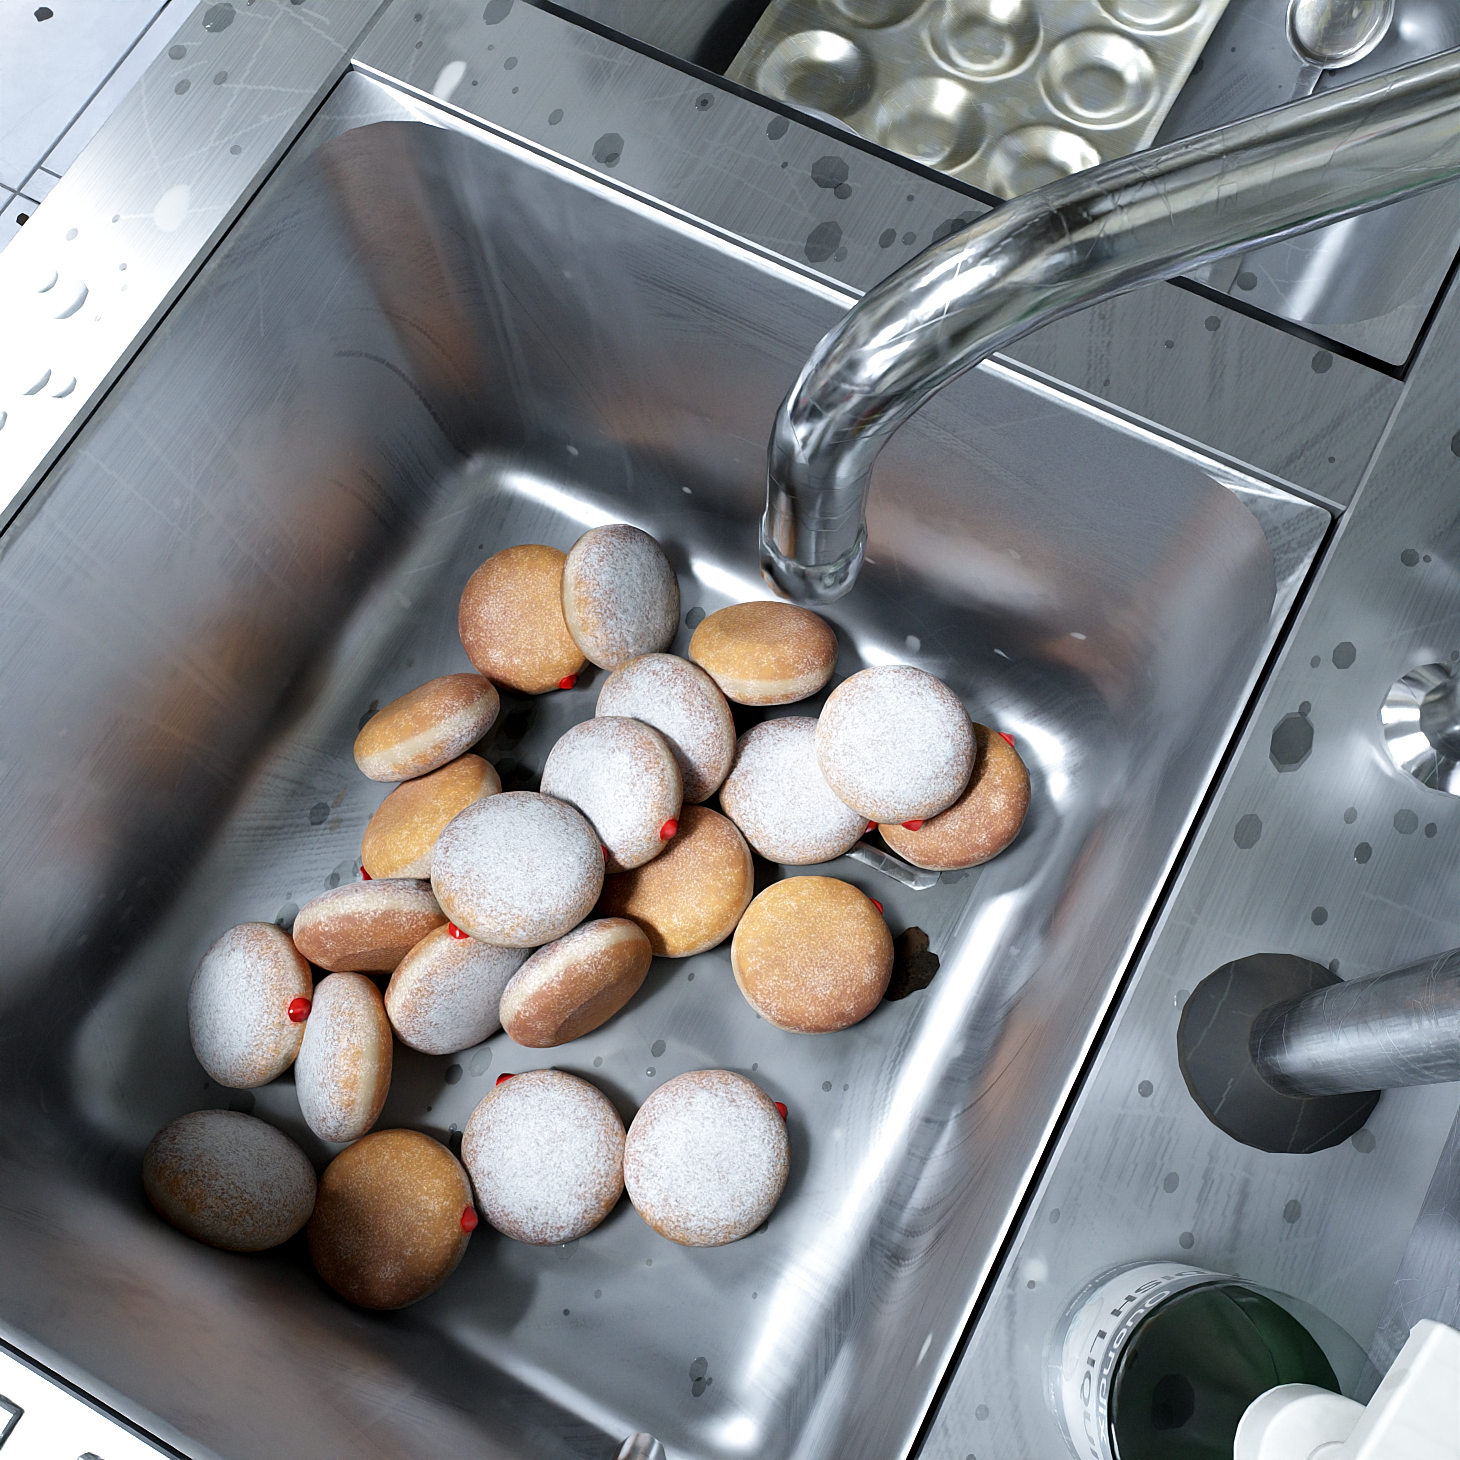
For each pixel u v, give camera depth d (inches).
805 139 24.15
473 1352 29.08
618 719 30.55
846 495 11.19
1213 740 21.17
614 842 29.82
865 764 30.24
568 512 35.04
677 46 36.14
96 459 23.08
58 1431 18.60
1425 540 21.76
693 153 24.10
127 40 67.87
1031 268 9.34
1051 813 32.45
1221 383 22.63
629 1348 29.45
